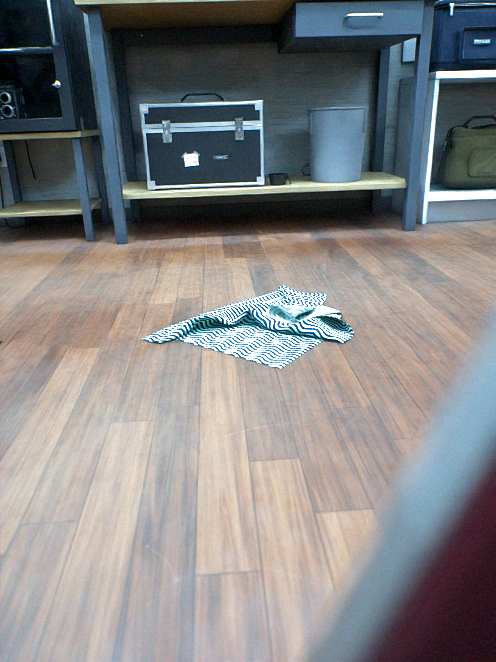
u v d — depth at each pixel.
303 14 1.739
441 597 0.068
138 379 0.949
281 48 2.088
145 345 1.092
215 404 0.858
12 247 2.006
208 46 2.224
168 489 0.664
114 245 1.983
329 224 2.232
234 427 0.792
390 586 0.073
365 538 0.577
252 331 1.141
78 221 2.452
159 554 0.565
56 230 2.298
